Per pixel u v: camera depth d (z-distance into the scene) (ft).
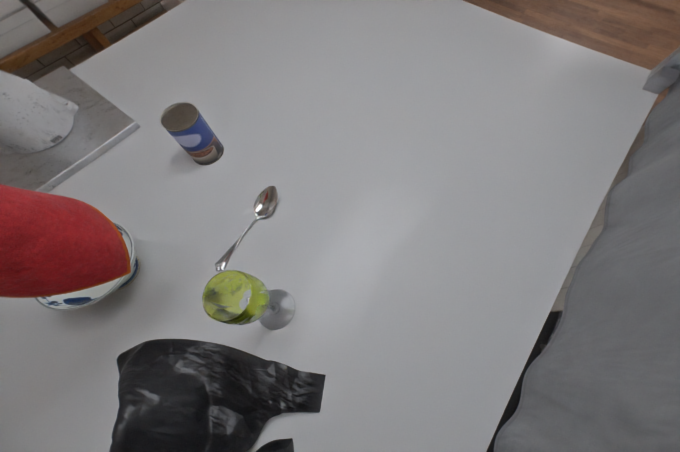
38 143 1.926
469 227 1.763
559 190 1.859
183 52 2.440
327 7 2.669
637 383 0.959
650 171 1.615
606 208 1.790
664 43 6.279
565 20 6.676
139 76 2.328
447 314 1.561
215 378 1.441
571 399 1.120
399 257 1.693
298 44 2.467
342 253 1.707
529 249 1.702
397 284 1.630
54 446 1.359
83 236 0.917
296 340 1.518
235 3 2.706
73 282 0.944
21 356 1.511
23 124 1.830
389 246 1.721
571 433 1.063
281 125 2.105
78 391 1.442
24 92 1.816
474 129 2.069
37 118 1.871
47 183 1.865
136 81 2.306
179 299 1.610
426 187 1.879
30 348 1.525
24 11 3.422
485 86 2.239
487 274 1.645
